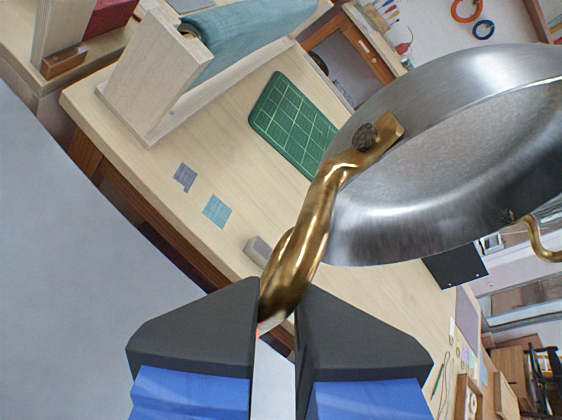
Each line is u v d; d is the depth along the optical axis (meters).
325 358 0.061
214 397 0.053
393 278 0.769
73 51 0.354
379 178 0.216
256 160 0.577
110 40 0.438
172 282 0.359
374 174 0.209
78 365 0.252
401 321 0.731
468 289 1.204
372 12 2.007
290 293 0.082
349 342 0.068
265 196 0.560
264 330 0.107
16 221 0.255
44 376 0.226
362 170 0.111
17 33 0.330
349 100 2.446
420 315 0.811
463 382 0.851
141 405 0.052
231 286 0.104
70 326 0.262
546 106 0.160
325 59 2.511
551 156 0.187
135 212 1.012
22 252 0.251
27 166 0.278
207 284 1.029
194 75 0.336
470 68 0.097
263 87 0.675
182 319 0.074
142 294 0.328
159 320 0.071
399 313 0.736
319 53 2.495
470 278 0.901
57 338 0.248
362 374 0.059
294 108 0.723
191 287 0.373
